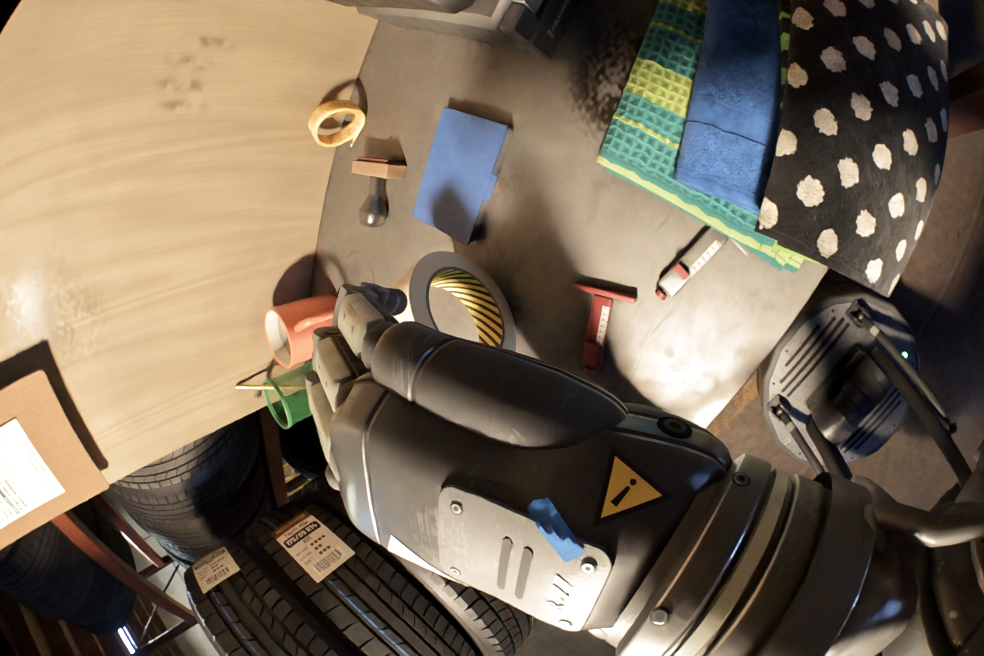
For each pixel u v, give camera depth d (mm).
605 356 305
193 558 737
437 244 359
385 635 400
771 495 54
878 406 633
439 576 495
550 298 315
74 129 105
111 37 85
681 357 271
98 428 246
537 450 74
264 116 287
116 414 272
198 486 603
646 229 257
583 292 298
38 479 129
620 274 278
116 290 228
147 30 114
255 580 382
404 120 335
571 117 257
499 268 331
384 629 406
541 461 72
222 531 742
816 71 118
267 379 483
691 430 72
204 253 318
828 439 645
